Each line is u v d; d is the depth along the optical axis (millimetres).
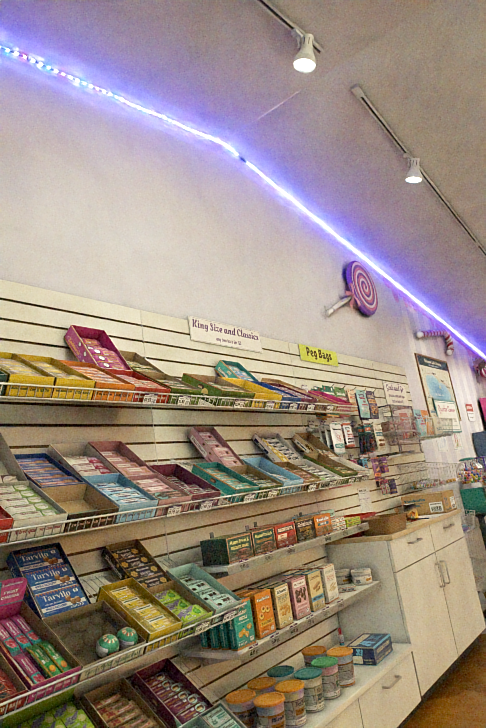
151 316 2520
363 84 3116
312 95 3170
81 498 1737
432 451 4965
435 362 5700
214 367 2804
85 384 1661
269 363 3195
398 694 2569
